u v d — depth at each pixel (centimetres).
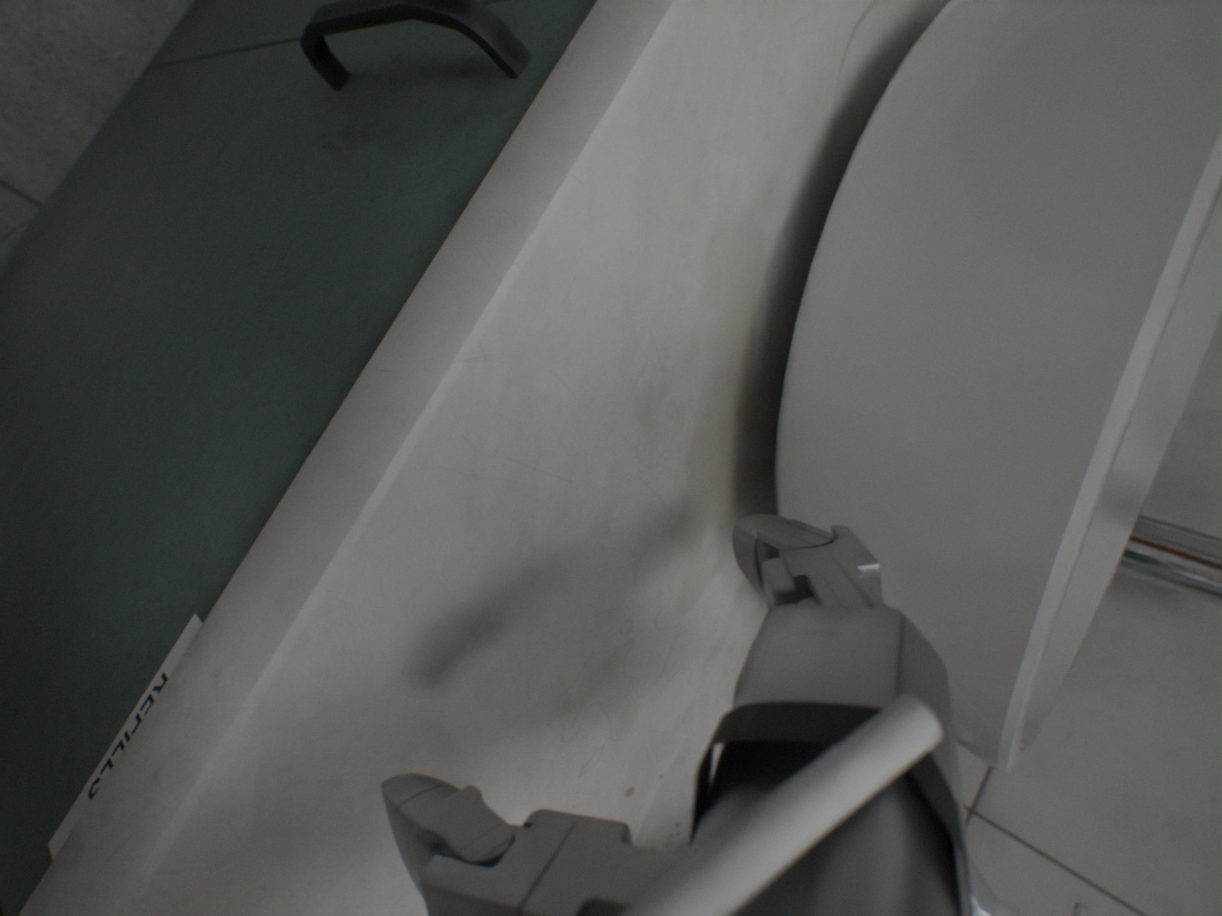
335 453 19.3
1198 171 16.4
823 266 24.5
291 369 26.8
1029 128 19.5
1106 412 17.5
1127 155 17.6
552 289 20.0
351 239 28.8
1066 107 18.9
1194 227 16.4
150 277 40.3
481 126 27.1
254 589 18.6
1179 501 58.8
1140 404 47.4
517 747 25.8
